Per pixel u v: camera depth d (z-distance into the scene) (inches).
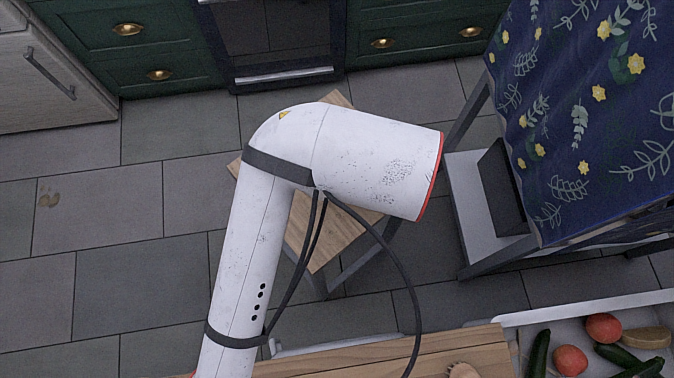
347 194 19.31
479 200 69.42
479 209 68.90
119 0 60.18
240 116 84.98
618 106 29.45
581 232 36.23
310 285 73.77
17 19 57.19
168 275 74.32
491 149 65.00
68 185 79.94
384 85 87.48
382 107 85.74
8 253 75.61
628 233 37.68
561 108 35.51
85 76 73.18
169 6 62.94
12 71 65.90
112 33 66.27
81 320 71.79
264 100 86.23
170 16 64.77
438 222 77.62
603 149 31.01
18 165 81.29
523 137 43.16
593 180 32.89
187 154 82.15
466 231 67.66
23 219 77.71
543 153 39.58
